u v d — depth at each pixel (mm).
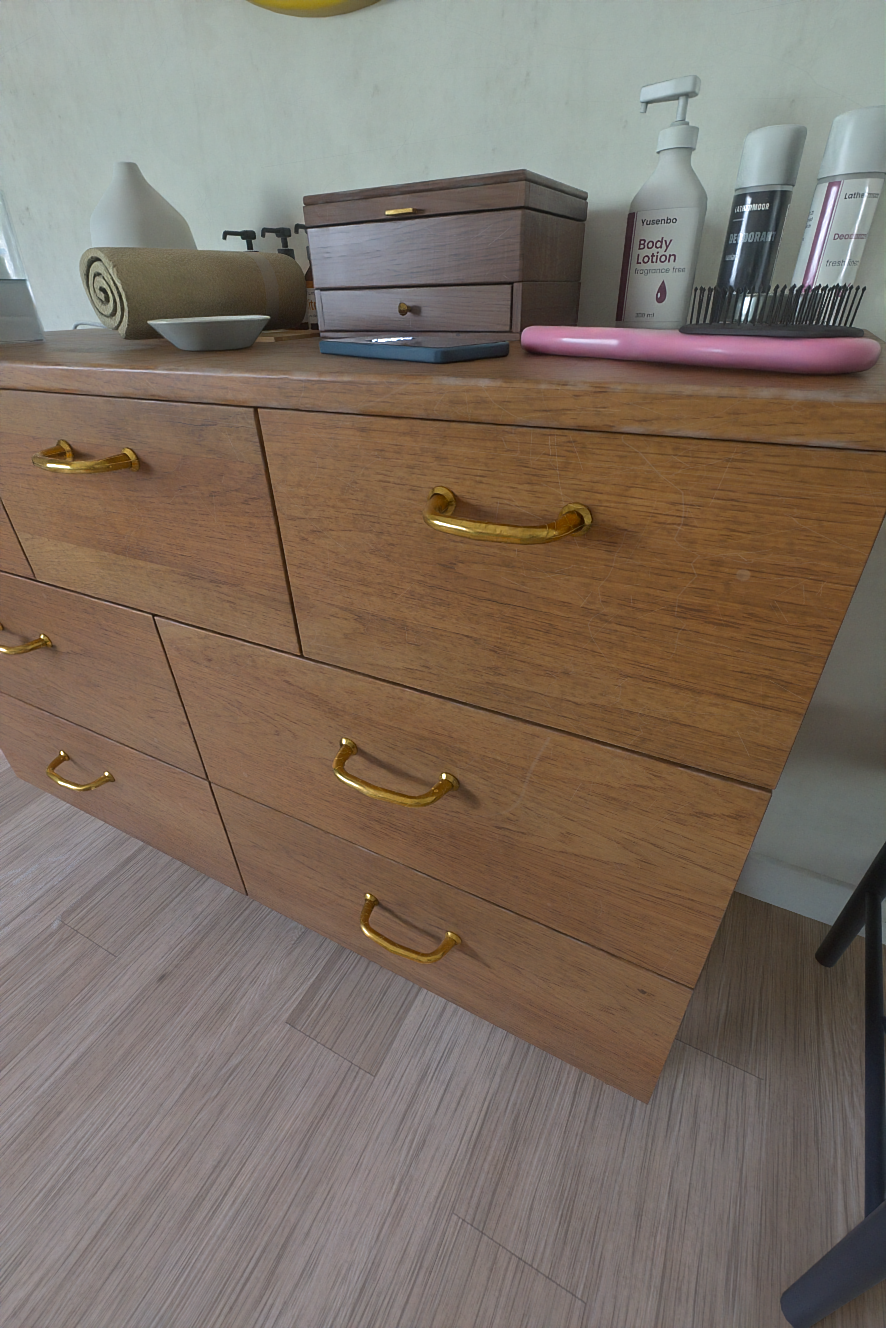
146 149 846
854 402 248
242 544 488
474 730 470
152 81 793
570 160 628
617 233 640
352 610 466
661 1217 659
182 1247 647
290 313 723
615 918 505
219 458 451
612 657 378
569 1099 757
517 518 360
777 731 351
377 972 905
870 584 696
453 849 565
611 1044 608
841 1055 793
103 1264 637
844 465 270
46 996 885
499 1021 696
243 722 627
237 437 432
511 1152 712
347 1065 796
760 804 381
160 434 468
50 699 840
